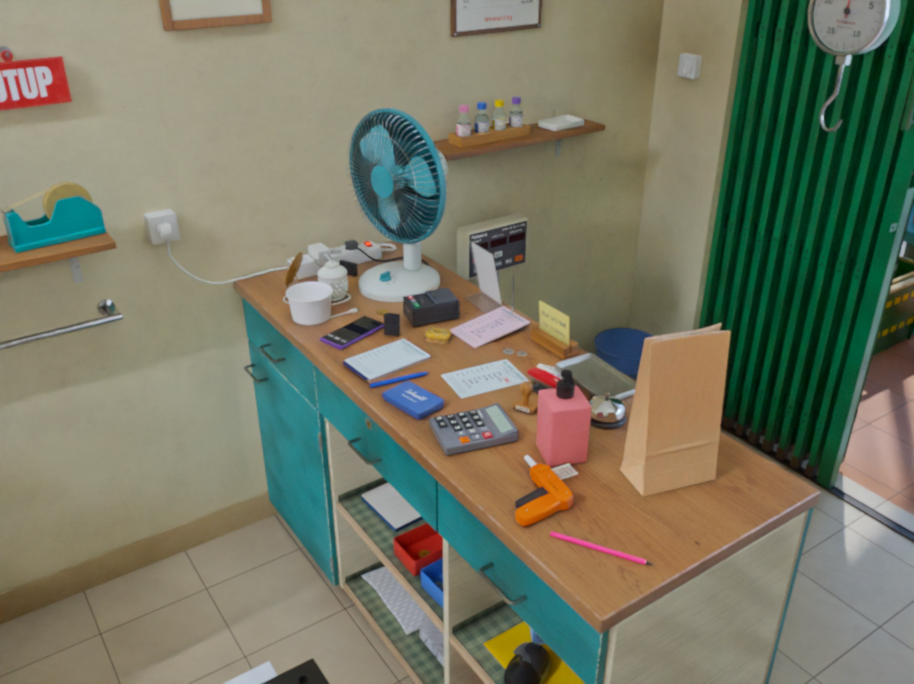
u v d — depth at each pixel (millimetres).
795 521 1490
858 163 2509
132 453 2370
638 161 3077
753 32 2641
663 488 1496
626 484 1519
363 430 1858
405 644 2163
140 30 1950
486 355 1939
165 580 2487
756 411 3026
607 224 3116
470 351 1955
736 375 3059
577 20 2663
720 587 1422
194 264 2253
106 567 2461
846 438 2767
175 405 2388
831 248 2610
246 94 2151
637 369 3129
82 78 1921
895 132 2337
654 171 3082
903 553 2588
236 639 2292
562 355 1922
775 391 2930
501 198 2774
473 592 1811
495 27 2484
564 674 1730
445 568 1737
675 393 1425
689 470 1501
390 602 2287
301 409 2175
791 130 2659
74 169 1988
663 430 1446
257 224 2312
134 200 2096
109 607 2394
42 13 1825
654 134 3034
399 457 1733
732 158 2829
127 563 2497
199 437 2475
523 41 2576
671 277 3155
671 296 3181
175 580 2487
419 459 1616
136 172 2072
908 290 3618
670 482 1496
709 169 2870
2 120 1862
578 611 1285
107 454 2328
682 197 3004
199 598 2424
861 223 2542
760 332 2915
